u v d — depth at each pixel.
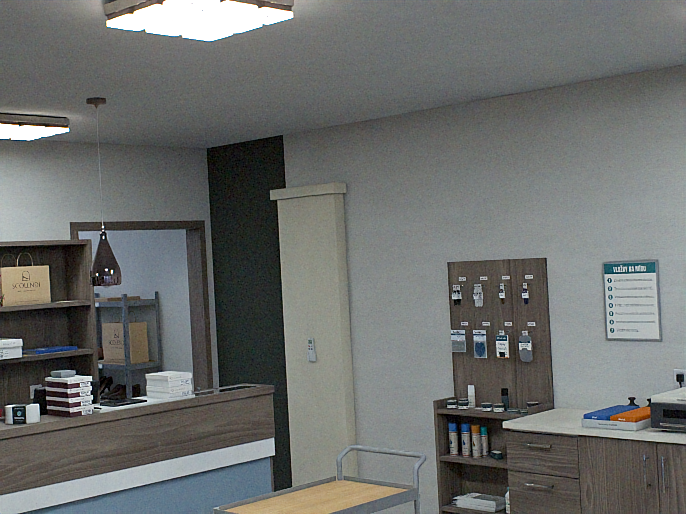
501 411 6.052
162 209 7.780
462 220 6.421
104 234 5.503
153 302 8.556
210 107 6.028
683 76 5.406
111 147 7.484
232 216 7.914
